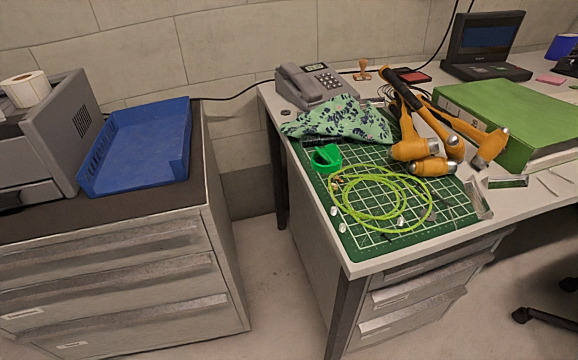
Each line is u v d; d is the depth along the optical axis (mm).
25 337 715
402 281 639
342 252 450
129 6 819
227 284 784
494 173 561
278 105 860
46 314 702
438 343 951
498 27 905
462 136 673
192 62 986
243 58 1023
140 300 749
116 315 764
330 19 1000
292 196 1164
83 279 634
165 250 646
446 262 646
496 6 1095
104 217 574
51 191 597
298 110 826
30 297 607
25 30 780
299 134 666
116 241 563
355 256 440
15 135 505
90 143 749
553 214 1351
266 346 1013
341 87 856
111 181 663
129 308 763
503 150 596
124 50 897
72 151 642
